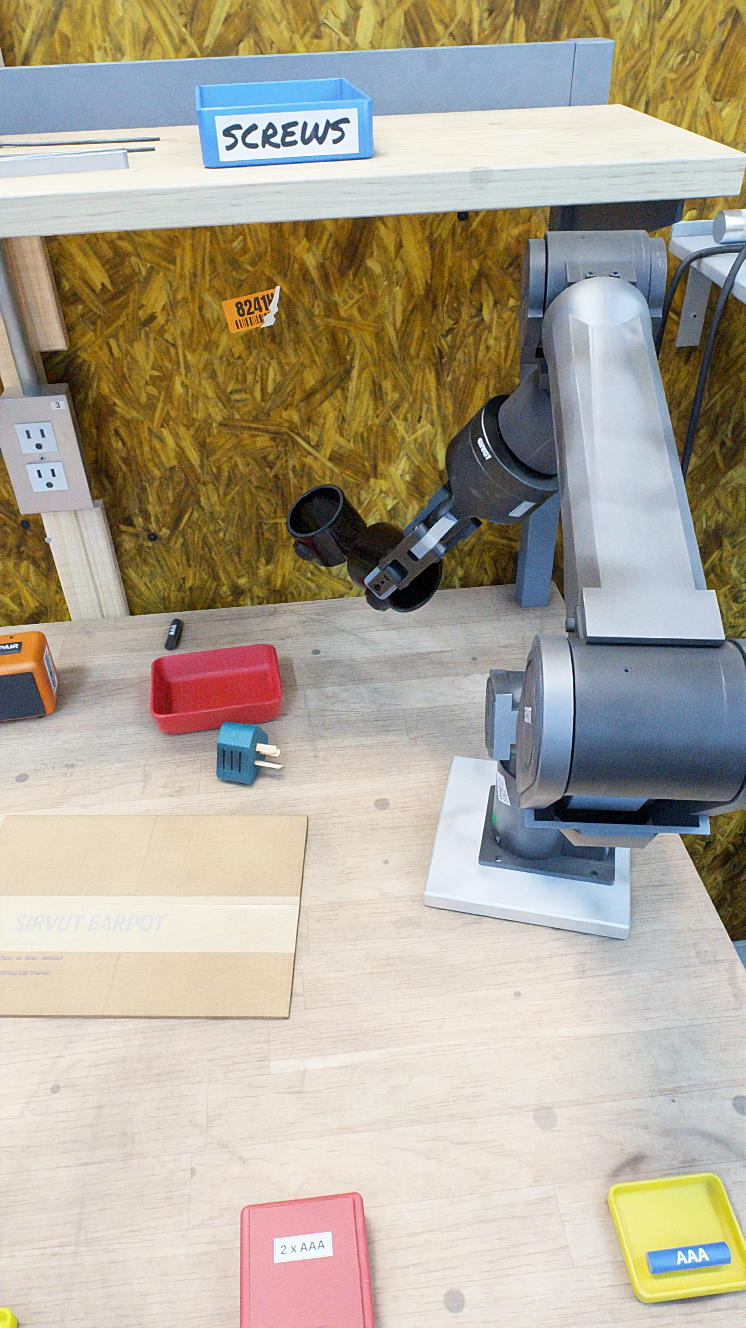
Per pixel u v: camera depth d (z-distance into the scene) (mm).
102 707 850
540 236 808
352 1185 514
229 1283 477
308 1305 442
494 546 1010
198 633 939
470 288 831
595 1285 471
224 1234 496
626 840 379
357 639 922
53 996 609
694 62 736
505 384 892
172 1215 504
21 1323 466
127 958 630
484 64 646
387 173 488
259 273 803
